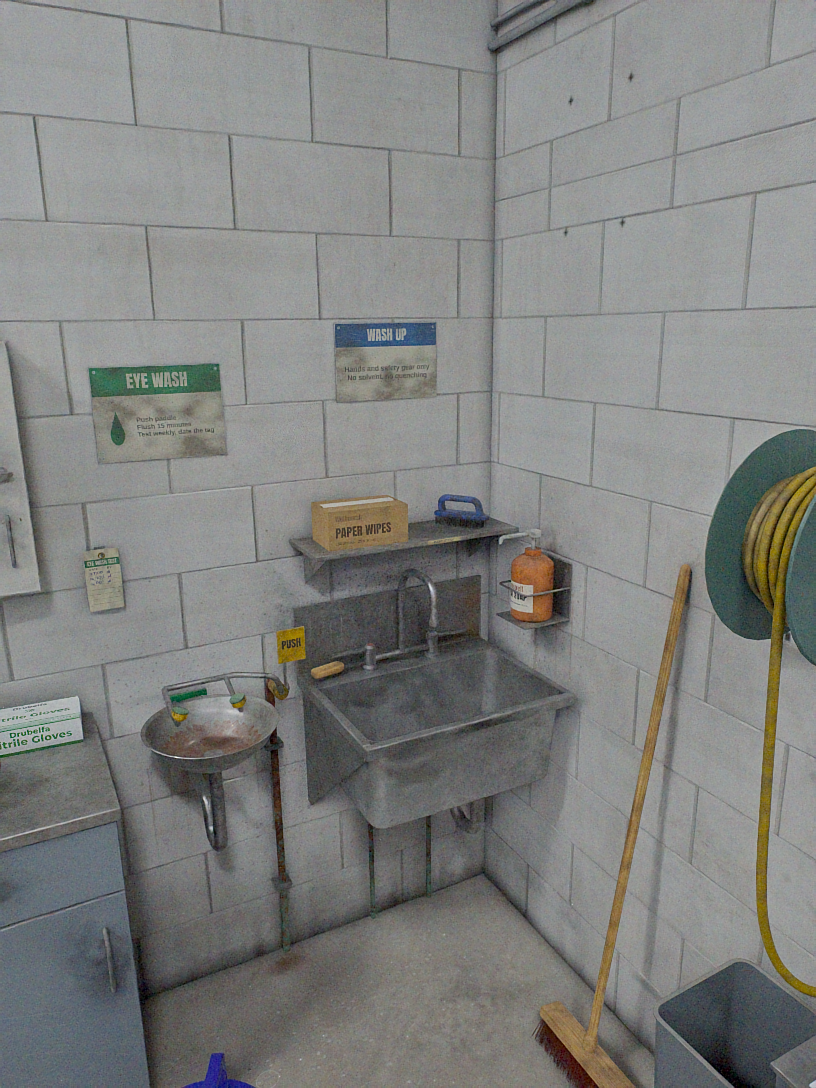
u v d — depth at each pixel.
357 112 1.929
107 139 1.701
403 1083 1.971
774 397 1.462
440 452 2.258
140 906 2.157
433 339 2.160
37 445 1.776
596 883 2.154
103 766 1.719
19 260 1.678
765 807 1.209
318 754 2.176
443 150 2.052
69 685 1.932
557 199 1.921
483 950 2.388
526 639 2.296
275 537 2.088
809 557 1.067
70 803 1.585
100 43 1.655
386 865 2.518
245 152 1.833
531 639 2.274
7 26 1.576
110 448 1.845
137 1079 1.742
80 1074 1.675
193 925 2.247
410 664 2.265
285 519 2.090
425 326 2.140
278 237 1.913
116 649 1.964
